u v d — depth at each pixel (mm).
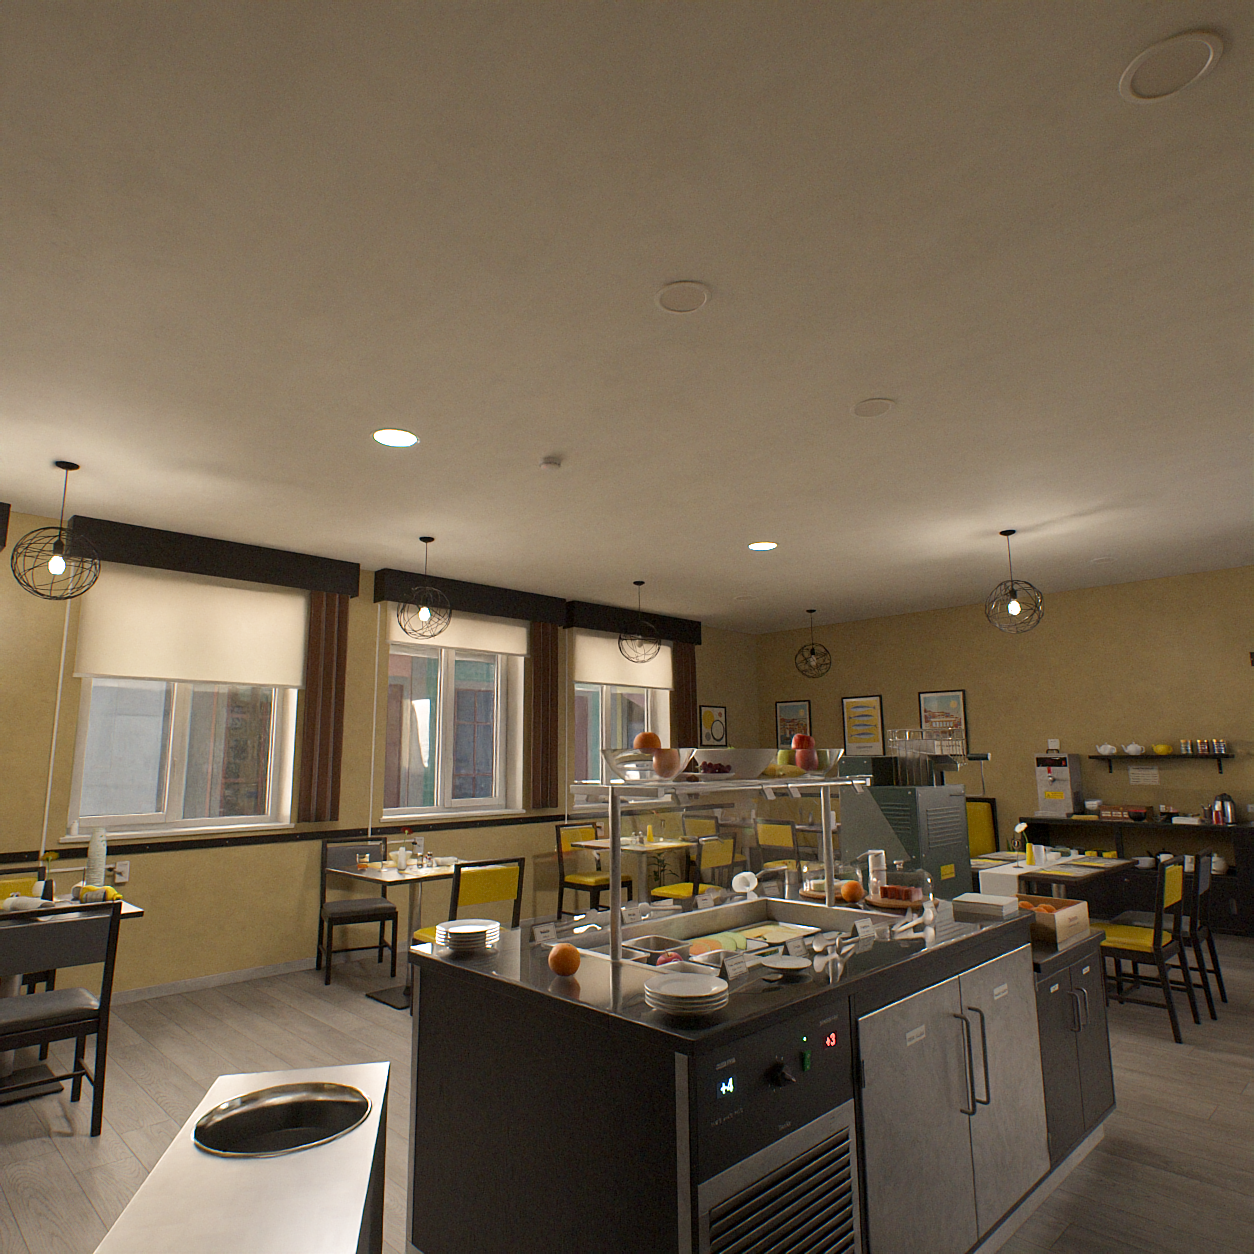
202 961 5107
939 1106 2103
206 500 4542
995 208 2175
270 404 3330
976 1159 2207
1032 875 4458
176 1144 1290
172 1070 3738
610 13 1597
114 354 2912
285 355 2930
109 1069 3757
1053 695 7223
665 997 1603
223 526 5045
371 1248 1279
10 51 1671
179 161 1980
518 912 4558
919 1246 1954
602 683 7761
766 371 3081
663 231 2259
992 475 4244
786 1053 1702
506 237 2279
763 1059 1648
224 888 5248
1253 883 5603
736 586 6932
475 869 4859
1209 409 3454
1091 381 3186
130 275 2442
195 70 1721
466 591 6643
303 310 2639
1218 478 4319
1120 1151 2899
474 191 2093
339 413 3422
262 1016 4521
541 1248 1720
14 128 1873
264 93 1781
